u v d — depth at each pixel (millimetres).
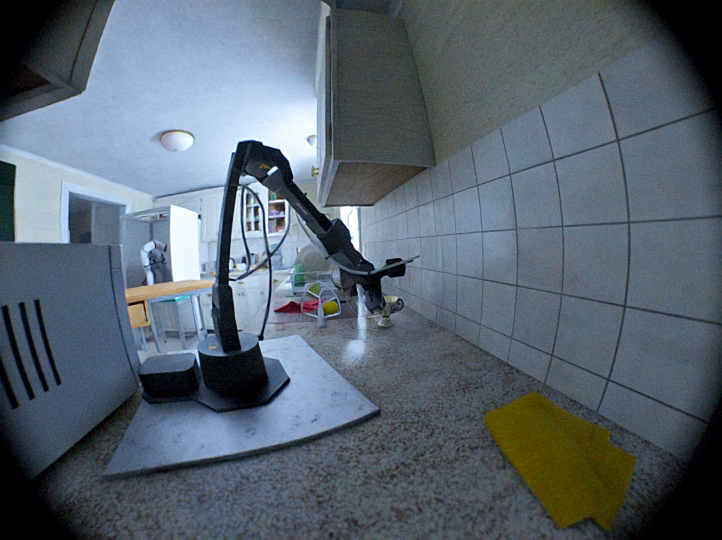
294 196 433
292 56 897
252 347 347
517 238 358
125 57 517
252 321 785
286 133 1891
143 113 953
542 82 218
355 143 580
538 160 275
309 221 486
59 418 106
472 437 212
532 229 318
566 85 182
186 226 2151
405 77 594
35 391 92
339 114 565
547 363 274
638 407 117
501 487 127
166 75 738
